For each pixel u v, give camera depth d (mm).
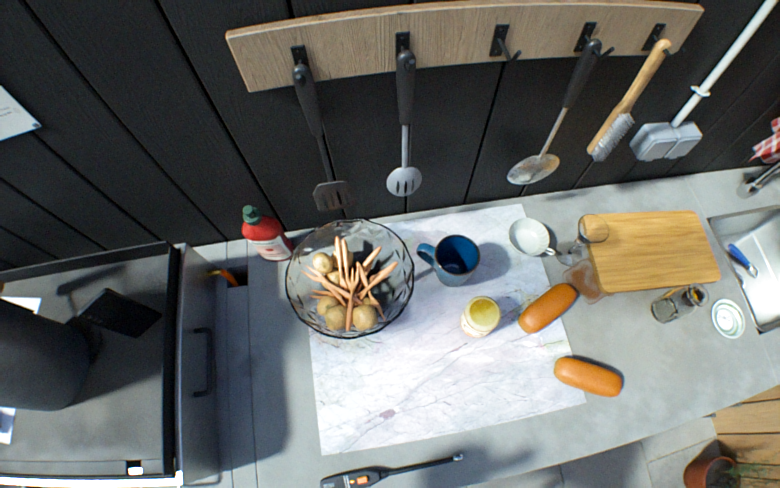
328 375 734
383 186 777
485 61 495
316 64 457
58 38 351
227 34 398
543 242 821
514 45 475
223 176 652
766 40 510
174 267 664
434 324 775
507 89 576
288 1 412
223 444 680
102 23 354
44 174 540
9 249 708
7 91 386
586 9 431
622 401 704
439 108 594
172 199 684
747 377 709
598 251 827
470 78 544
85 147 515
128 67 415
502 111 622
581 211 889
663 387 712
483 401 710
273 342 766
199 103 495
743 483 1255
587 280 815
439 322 777
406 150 598
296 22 402
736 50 510
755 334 749
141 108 478
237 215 777
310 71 433
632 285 791
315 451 678
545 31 458
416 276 820
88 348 612
